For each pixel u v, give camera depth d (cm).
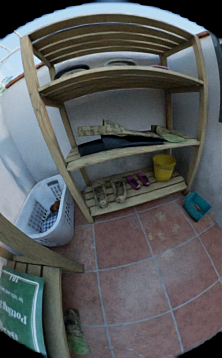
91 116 56.9
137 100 53.5
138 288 31.3
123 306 25.4
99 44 20.2
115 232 57.2
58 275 24.4
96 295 30.9
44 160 68.3
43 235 34.5
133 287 32.2
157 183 67.9
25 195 60.5
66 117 49.5
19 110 40.6
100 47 23.4
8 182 45.7
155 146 39.3
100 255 47.6
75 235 59.2
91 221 62.5
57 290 20.0
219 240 33.7
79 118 56.2
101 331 15.3
